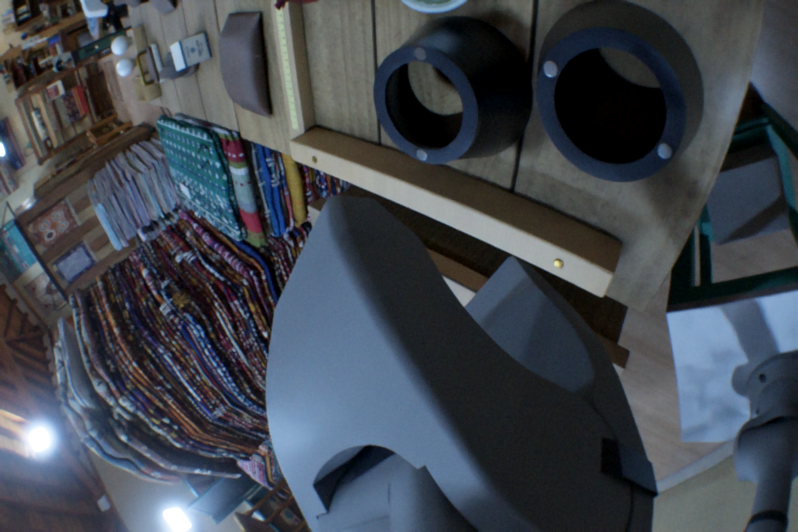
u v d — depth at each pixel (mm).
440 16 275
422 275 85
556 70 188
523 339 124
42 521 2084
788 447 154
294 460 95
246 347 1343
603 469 60
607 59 209
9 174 4112
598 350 102
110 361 946
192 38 531
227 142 879
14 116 3813
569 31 177
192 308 1125
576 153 212
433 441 56
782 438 168
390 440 64
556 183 301
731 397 303
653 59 143
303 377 90
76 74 4474
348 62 373
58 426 4076
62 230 3124
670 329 344
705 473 1065
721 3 120
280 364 108
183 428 1194
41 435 3317
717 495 856
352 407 72
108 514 3250
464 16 261
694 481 1119
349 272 78
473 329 76
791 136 341
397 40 318
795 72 382
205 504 3264
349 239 87
